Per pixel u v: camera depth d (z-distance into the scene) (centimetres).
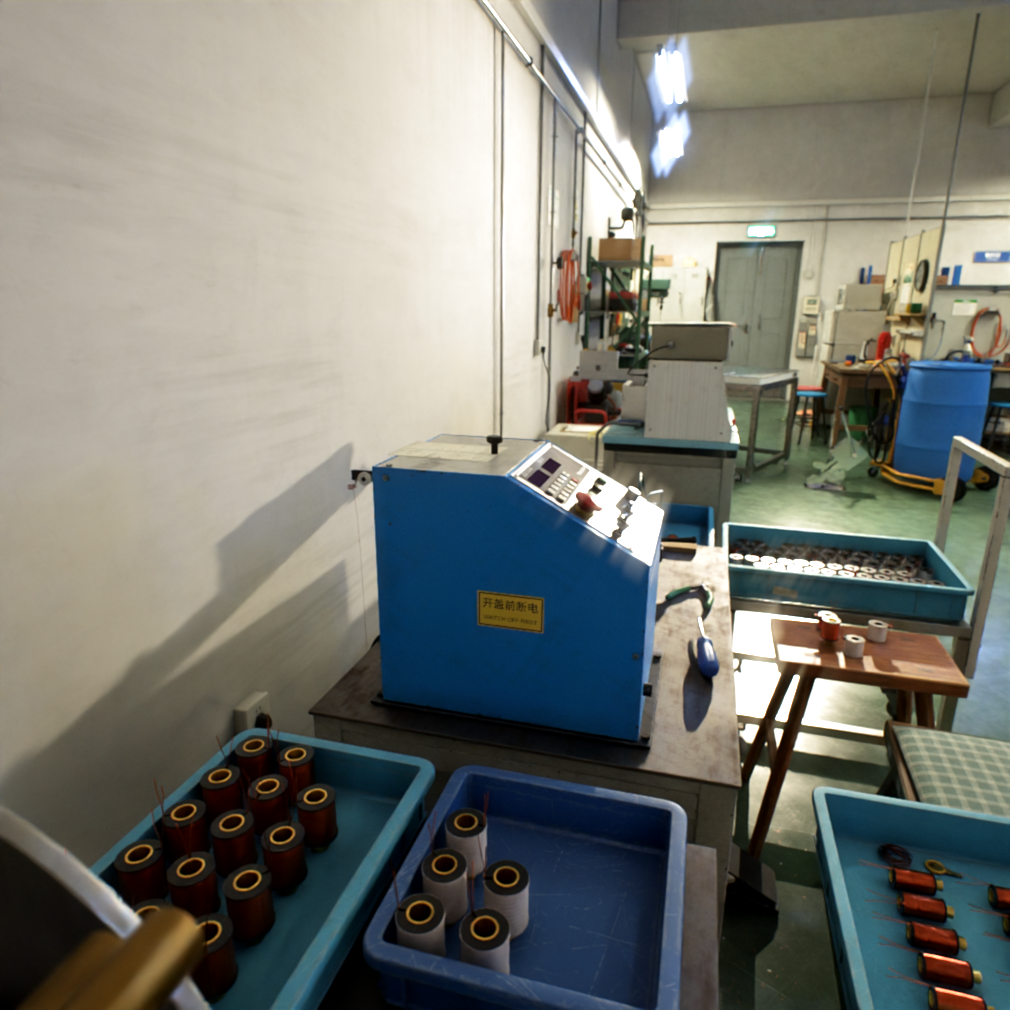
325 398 186.1
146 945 20.7
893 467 521.0
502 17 302.7
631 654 88.5
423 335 246.8
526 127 353.0
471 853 66.5
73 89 107.3
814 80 804.0
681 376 243.4
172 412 132.8
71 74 106.7
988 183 868.4
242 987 57.7
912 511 456.9
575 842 73.6
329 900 66.1
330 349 186.6
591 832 74.0
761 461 601.5
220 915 57.2
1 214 98.1
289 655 179.2
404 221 224.4
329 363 186.7
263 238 155.2
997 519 168.5
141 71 119.4
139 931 21.2
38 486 106.9
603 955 60.8
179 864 62.4
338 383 192.1
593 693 91.3
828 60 738.7
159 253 126.5
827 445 674.1
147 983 19.9
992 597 321.5
